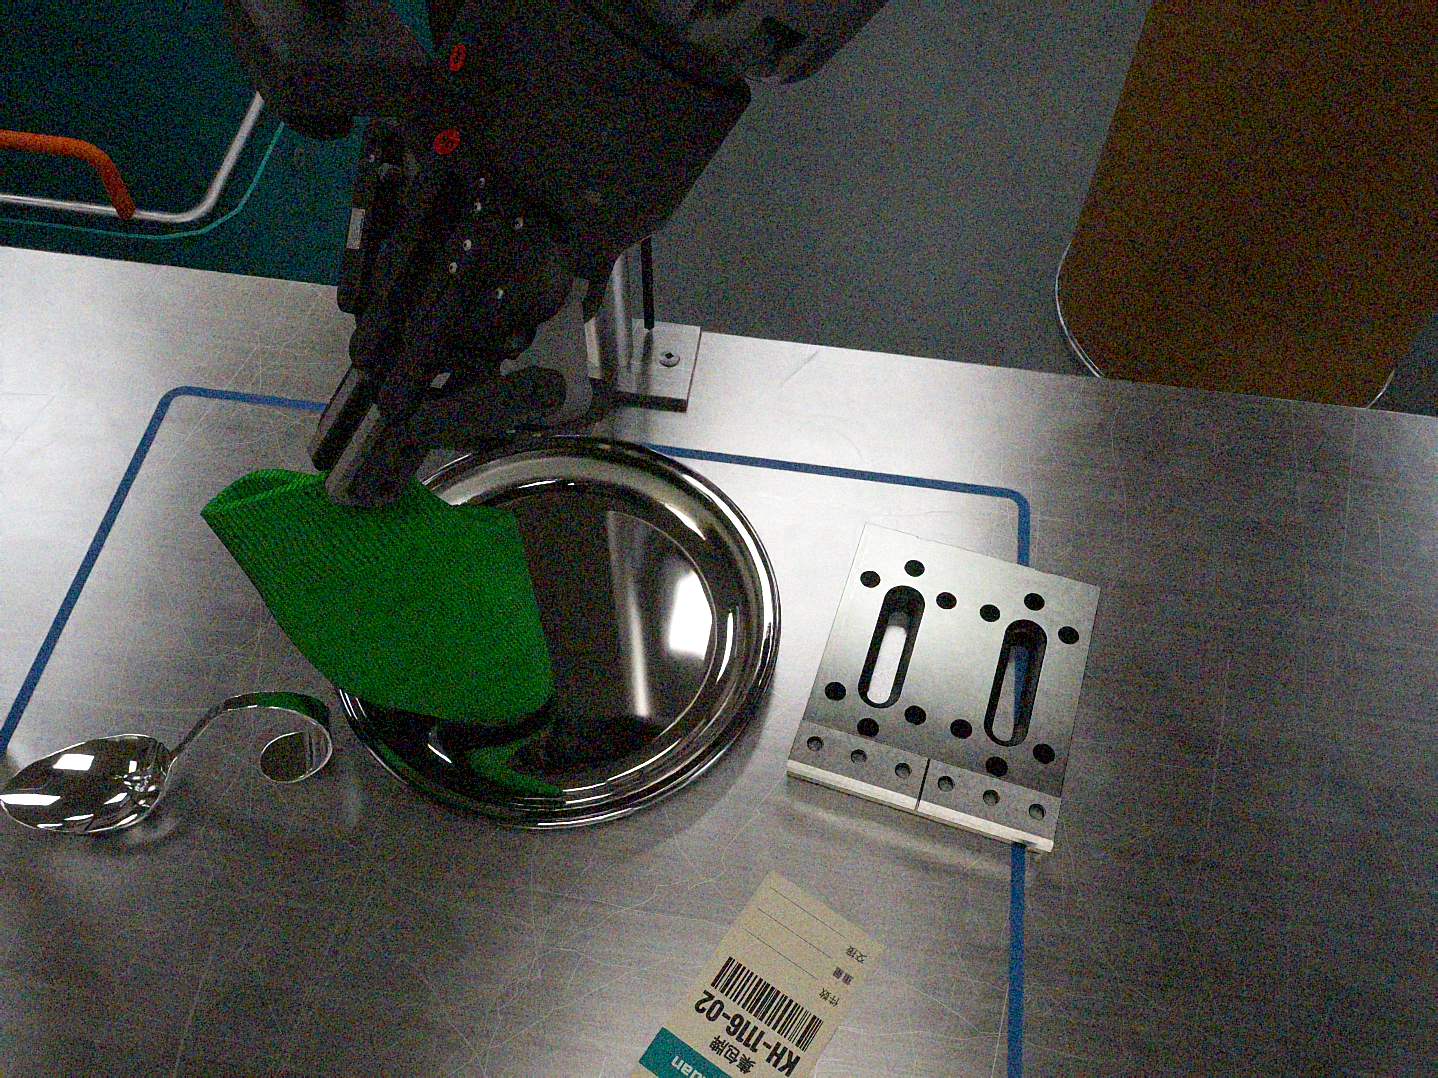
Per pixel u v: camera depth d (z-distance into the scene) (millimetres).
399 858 488
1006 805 483
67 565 553
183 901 478
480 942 472
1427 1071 457
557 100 321
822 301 1660
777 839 495
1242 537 574
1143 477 591
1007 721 524
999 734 521
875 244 1716
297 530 432
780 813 501
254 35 293
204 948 469
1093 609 535
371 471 401
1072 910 483
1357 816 506
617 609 546
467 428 363
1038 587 540
